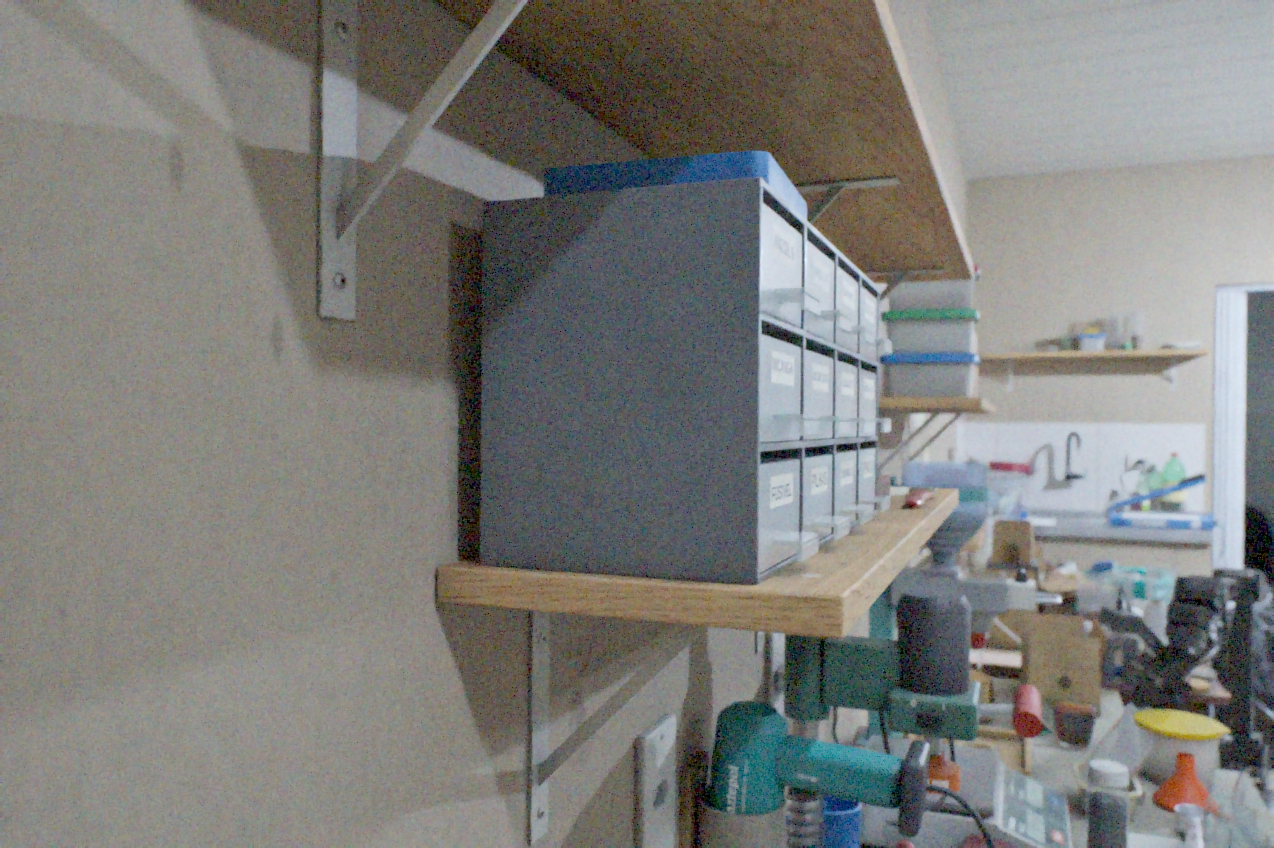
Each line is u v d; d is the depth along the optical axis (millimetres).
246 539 390
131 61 338
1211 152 4441
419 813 505
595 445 488
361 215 433
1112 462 4720
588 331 489
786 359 510
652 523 477
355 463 453
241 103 385
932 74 3135
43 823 311
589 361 489
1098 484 4744
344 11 438
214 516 375
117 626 335
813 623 437
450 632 530
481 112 554
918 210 987
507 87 582
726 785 865
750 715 869
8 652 299
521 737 607
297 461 417
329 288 431
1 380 296
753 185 457
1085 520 4680
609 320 485
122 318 336
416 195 496
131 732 341
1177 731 1462
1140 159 4567
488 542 512
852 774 838
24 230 303
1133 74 3467
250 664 393
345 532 447
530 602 491
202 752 371
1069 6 2910
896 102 657
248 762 393
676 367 472
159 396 350
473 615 552
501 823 585
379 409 470
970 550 2097
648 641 811
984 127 4097
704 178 504
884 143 753
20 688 303
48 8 309
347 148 441
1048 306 4831
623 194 482
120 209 335
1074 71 3443
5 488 298
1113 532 4257
